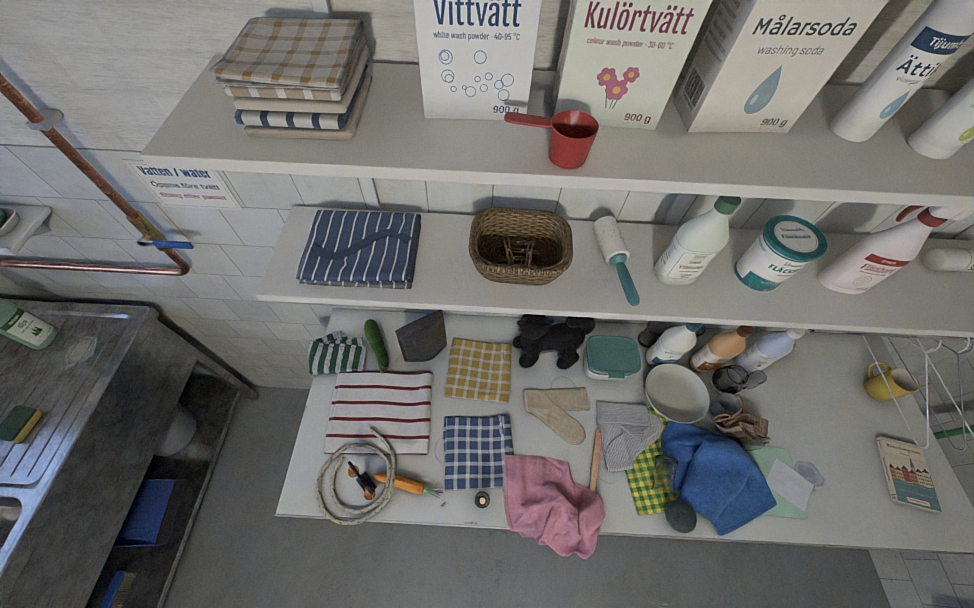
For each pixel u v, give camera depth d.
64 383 1.229
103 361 1.270
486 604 1.683
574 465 1.129
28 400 1.200
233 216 1.016
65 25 0.651
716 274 0.868
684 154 0.549
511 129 0.570
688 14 0.452
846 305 0.833
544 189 0.891
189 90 0.603
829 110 0.611
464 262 0.870
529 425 1.185
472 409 1.207
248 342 1.673
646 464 1.132
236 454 1.974
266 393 2.138
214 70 0.475
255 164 0.528
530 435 1.170
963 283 0.869
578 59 0.504
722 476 1.086
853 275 0.802
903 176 0.535
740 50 0.480
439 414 1.197
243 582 1.705
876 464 1.148
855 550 1.815
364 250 0.848
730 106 0.541
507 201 0.927
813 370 1.297
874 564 1.785
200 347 1.743
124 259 1.201
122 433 1.292
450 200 0.933
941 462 1.155
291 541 1.787
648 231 0.929
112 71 0.713
